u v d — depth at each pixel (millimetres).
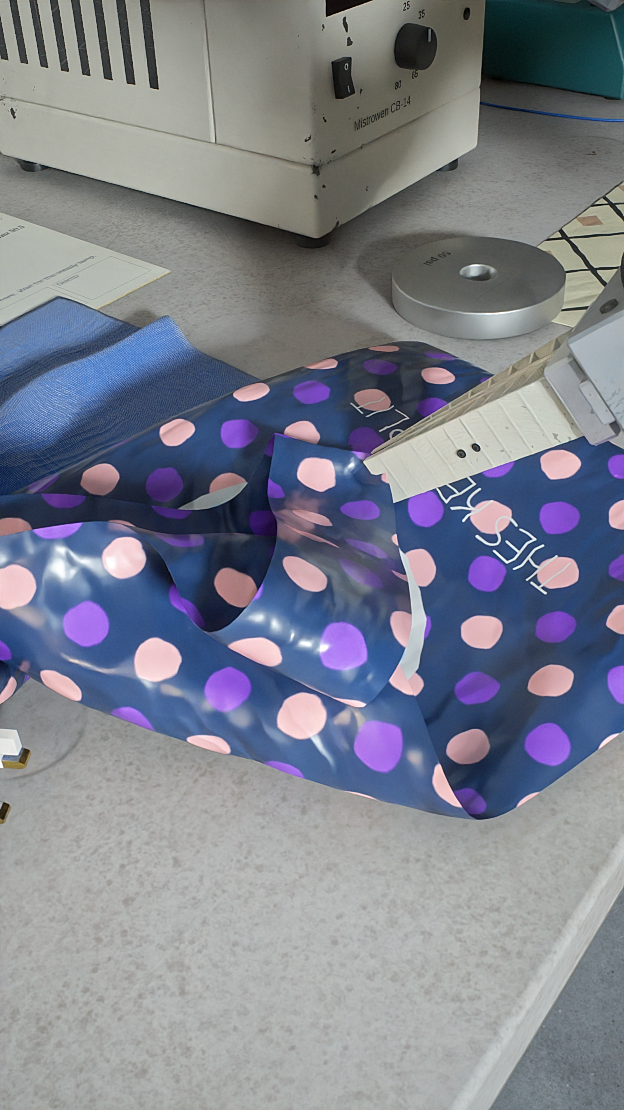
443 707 396
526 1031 324
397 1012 309
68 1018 311
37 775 381
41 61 760
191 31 665
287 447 445
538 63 954
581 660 391
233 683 365
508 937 326
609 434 355
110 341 620
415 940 327
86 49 727
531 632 411
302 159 667
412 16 686
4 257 721
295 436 469
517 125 896
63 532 365
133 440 480
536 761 365
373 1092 292
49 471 520
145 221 762
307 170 670
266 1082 295
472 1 737
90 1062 301
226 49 656
